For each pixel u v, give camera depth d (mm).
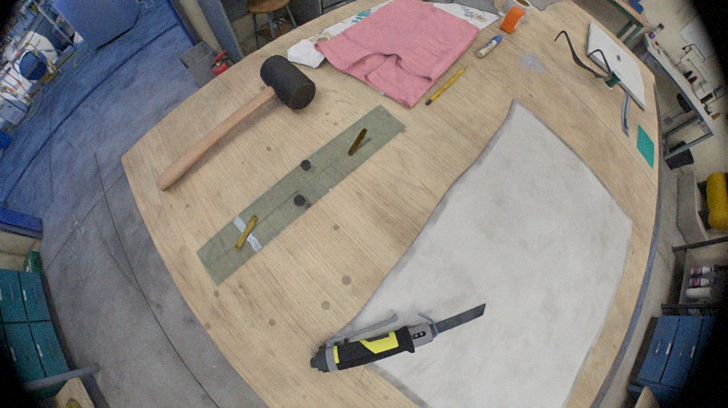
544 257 290
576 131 380
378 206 316
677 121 1278
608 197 325
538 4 589
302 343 253
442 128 363
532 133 366
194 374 896
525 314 263
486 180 331
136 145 346
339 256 292
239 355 243
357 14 470
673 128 1357
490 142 356
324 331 259
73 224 1128
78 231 1114
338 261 290
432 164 340
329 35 438
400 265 288
